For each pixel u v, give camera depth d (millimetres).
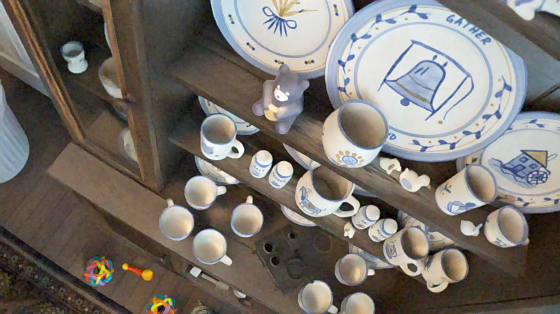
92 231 1751
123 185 1112
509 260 672
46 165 1825
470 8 326
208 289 1693
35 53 698
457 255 871
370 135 670
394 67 591
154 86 658
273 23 644
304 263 1039
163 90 710
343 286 1141
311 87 729
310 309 1073
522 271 669
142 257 1760
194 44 712
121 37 519
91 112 1107
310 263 1149
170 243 1074
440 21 496
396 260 867
